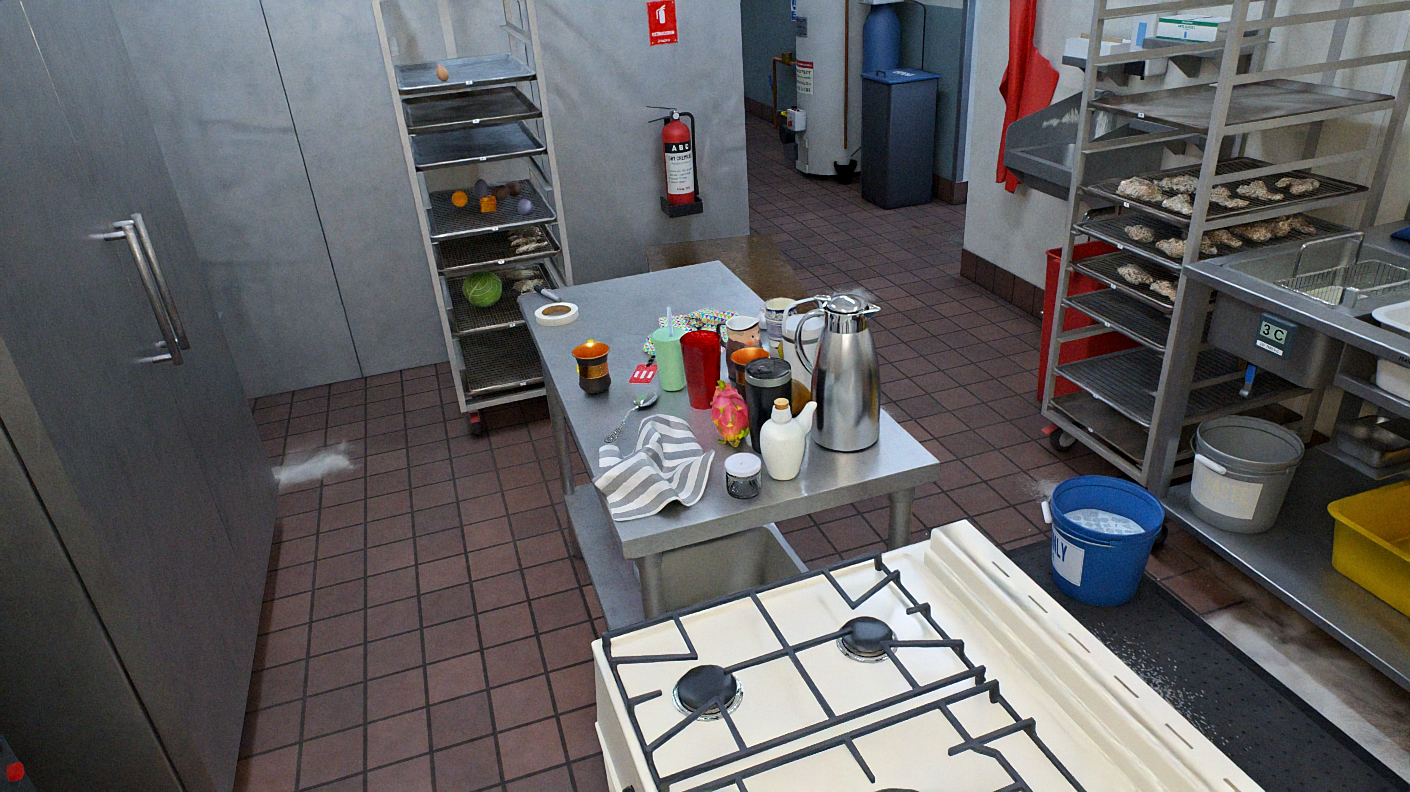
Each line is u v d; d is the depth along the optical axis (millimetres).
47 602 1639
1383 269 2357
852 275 4966
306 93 3647
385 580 2881
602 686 1279
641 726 1161
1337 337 1984
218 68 3514
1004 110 4235
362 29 3611
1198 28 2936
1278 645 2390
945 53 5707
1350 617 2189
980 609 1266
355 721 2370
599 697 1317
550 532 3050
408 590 2830
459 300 3757
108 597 1675
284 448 3681
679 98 4131
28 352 1512
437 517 3173
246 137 3647
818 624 1304
